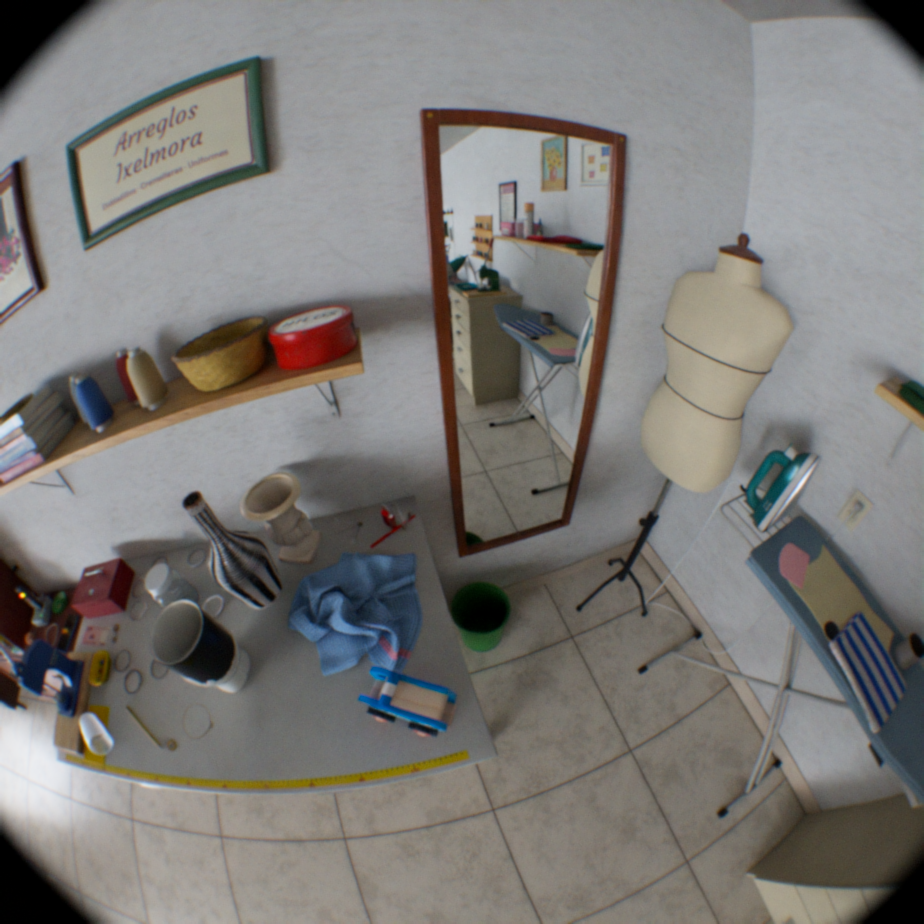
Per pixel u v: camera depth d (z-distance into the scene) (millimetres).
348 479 878
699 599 1308
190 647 506
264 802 769
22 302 259
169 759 367
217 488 753
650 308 830
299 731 485
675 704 1076
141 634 577
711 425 743
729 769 796
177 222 385
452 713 503
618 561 1508
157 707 448
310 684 564
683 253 742
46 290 296
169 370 542
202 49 183
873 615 459
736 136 520
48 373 386
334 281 577
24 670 243
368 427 804
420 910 510
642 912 420
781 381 787
